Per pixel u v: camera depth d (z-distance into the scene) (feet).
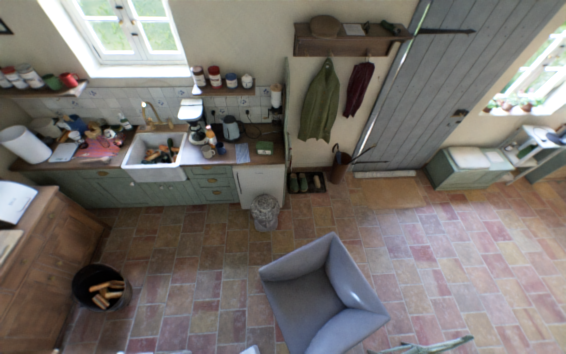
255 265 7.757
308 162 9.694
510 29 5.610
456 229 8.763
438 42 5.764
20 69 5.308
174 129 7.387
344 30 5.122
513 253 8.269
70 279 6.568
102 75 6.125
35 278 5.593
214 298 7.137
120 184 7.369
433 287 7.512
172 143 7.452
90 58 6.070
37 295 5.632
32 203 5.819
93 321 6.688
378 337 6.662
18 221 5.524
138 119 7.276
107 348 6.331
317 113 7.207
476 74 6.575
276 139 7.254
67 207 6.541
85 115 7.032
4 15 4.879
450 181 9.346
